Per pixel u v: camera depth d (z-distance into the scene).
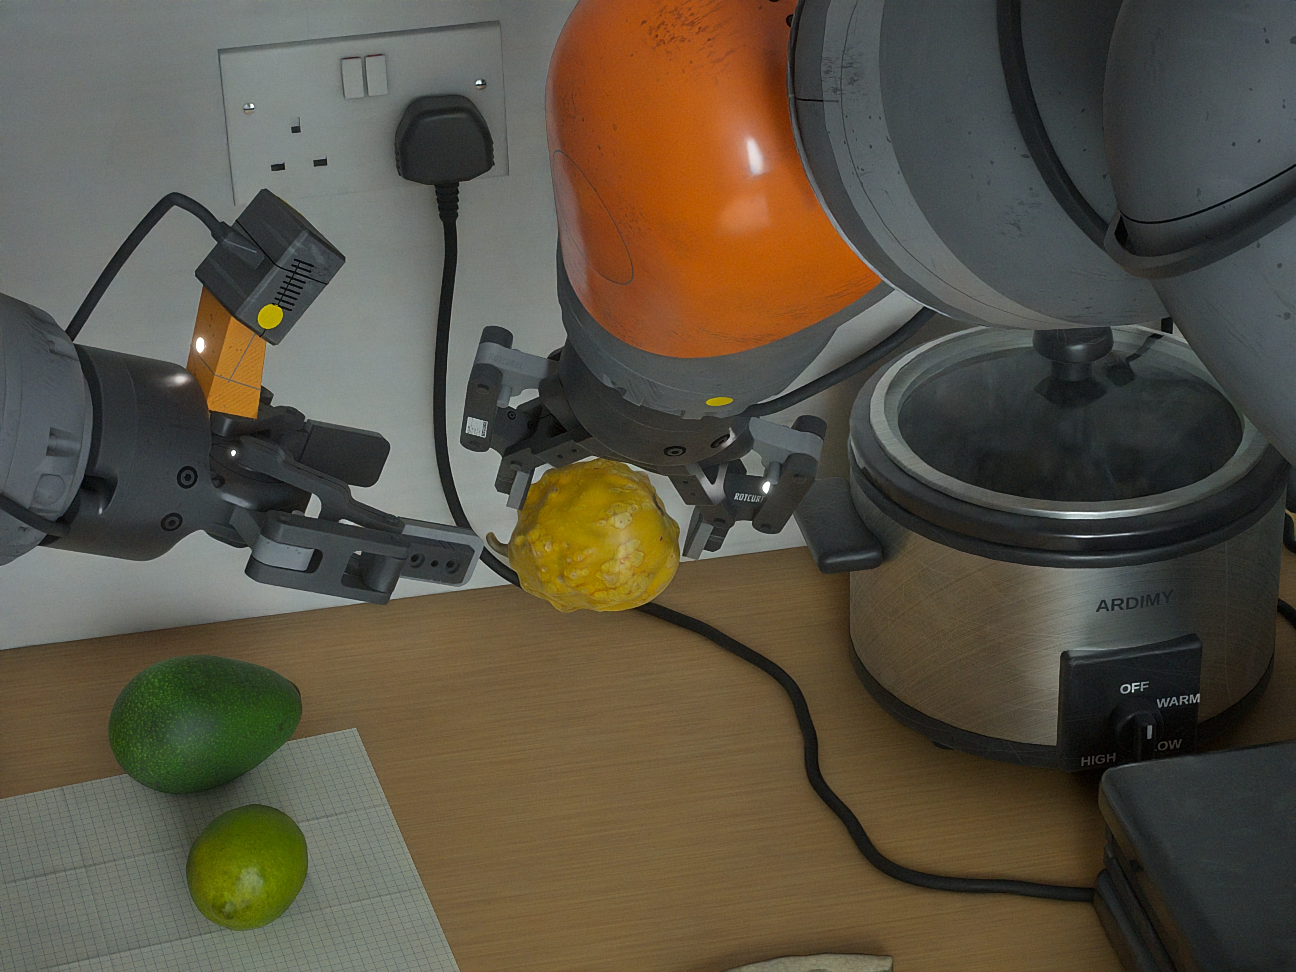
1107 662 1.606
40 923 1.593
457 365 1.777
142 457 1.159
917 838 1.632
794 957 1.531
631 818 1.654
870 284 1.033
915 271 0.870
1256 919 1.416
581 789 1.677
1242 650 1.652
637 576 1.292
